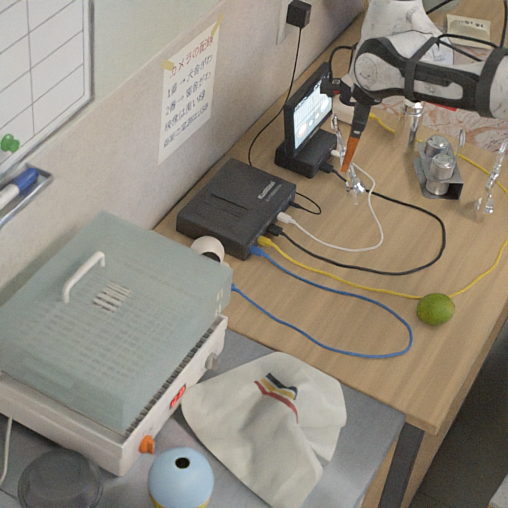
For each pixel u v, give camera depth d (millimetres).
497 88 1663
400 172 2278
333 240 2107
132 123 1840
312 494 1609
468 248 2124
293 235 2107
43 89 1512
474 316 1990
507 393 2914
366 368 1876
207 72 2033
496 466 2736
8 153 1497
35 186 1515
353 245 2101
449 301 1940
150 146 1940
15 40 1405
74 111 1610
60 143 1648
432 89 1719
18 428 1650
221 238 2027
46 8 1439
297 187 2213
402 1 1834
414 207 2194
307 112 2173
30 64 1458
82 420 1596
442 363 1900
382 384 1853
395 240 2122
